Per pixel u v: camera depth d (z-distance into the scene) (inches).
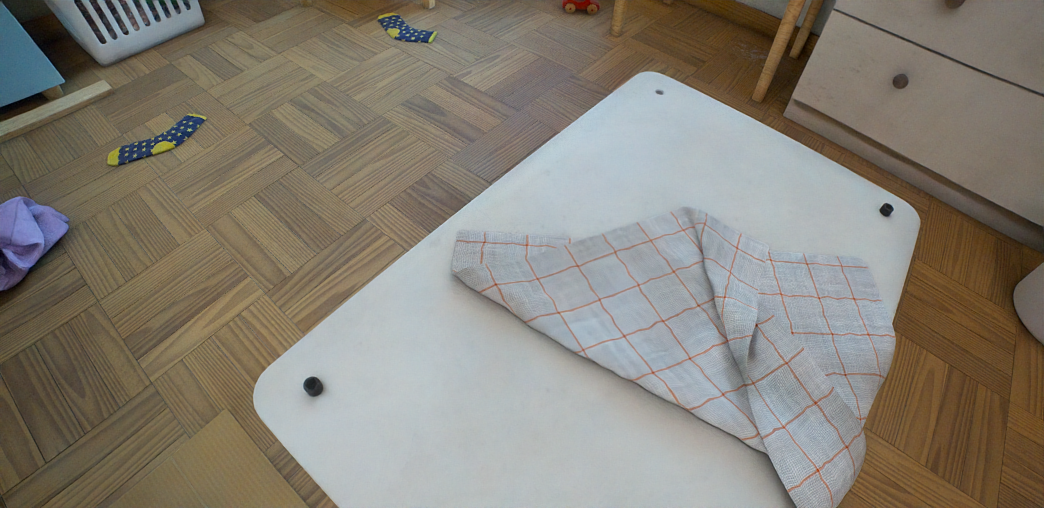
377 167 42.13
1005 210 40.86
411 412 9.60
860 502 27.00
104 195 38.77
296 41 54.90
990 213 41.86
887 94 41.23
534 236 12.44
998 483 27.83
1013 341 34.59
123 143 42.99
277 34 55.90
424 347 10.48
